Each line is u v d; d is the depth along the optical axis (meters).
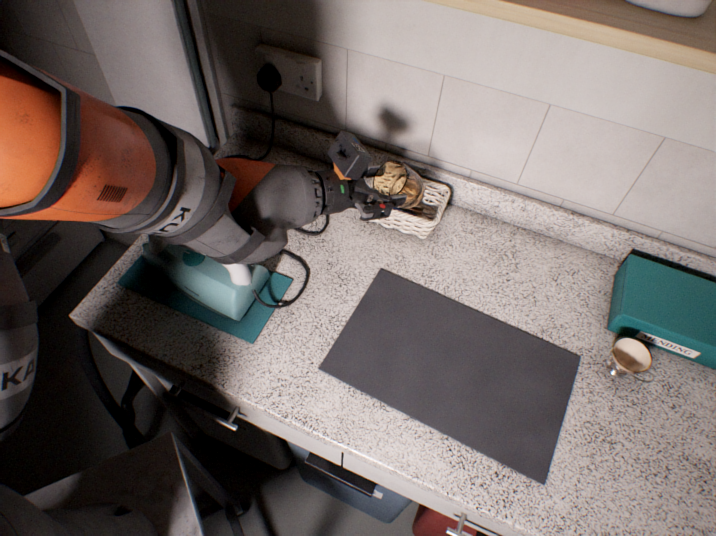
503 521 0.737
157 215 0.510
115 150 0.394
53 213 0.377
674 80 0.739
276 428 0.946
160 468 0.849
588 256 1.037
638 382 0.870
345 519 1.538
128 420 1.412
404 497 1.054
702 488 0.764
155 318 0.927
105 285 0.968
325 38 0.947
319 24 0.930
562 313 0.953
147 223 0.512
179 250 0.922
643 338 0.904
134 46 1.095
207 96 1.187
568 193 0.981
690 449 0.801
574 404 0.844
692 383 0.870
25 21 1.286
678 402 0.849
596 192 0.951
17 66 0.343
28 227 1.757
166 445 0.873
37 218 0.385
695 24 0.560
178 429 1.692
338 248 1.035
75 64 1.338
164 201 0.512
